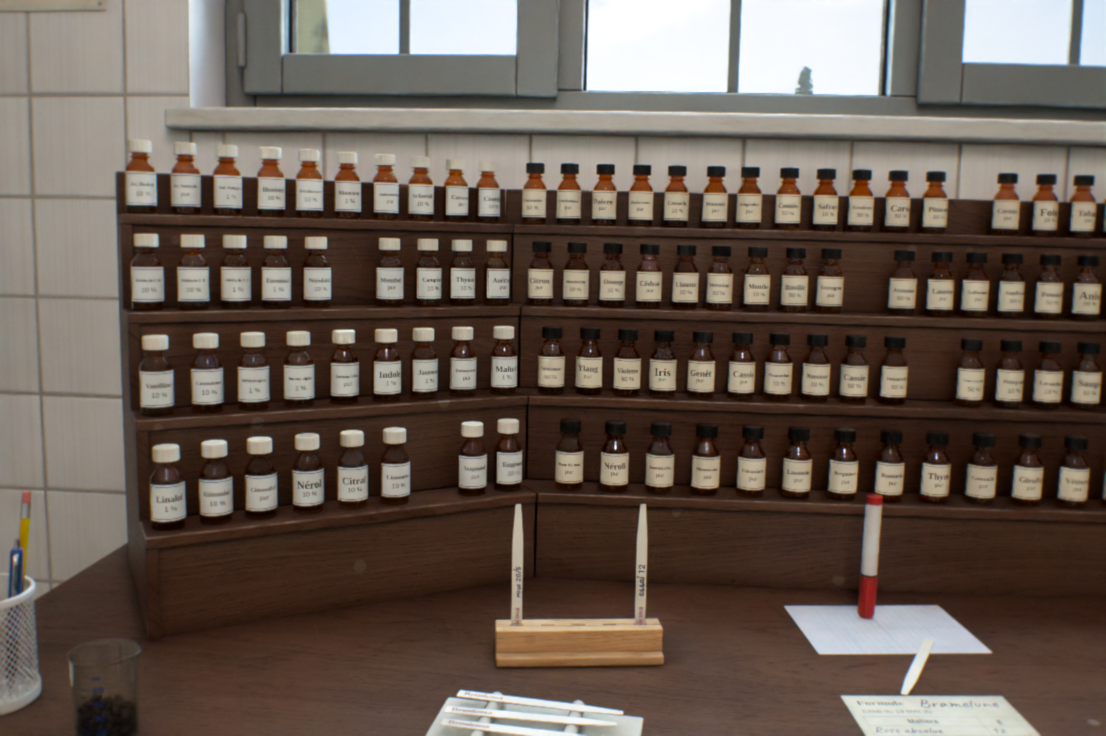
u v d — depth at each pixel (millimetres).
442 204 1277
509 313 1206
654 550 1116
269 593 980
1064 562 1086
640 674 880
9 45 1374
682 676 877
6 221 1407
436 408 1107
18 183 1399
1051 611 1048
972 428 1135
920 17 1404
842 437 1097
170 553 928
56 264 1410
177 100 1368
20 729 748
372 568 1031
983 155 1303
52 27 1367
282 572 984
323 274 1103
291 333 1035
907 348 1190
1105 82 1376
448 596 1063
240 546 960
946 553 1094
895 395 1146
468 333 1134
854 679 876
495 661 900
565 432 1118
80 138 1384
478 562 1092
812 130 1290
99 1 1355
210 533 940
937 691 853
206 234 1084
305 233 1137
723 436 1157
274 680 849
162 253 1064
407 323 1147
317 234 1144
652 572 1120
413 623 985
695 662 907
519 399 1157
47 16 1366
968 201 1279
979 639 970
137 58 1364
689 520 1109
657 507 1110
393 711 799
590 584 1111
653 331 1209
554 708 776
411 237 1201
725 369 1209
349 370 1066
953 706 824
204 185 1131
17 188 1400
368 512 1018
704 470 1107
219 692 823
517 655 892
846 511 1091
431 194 1219
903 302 1189
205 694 818
